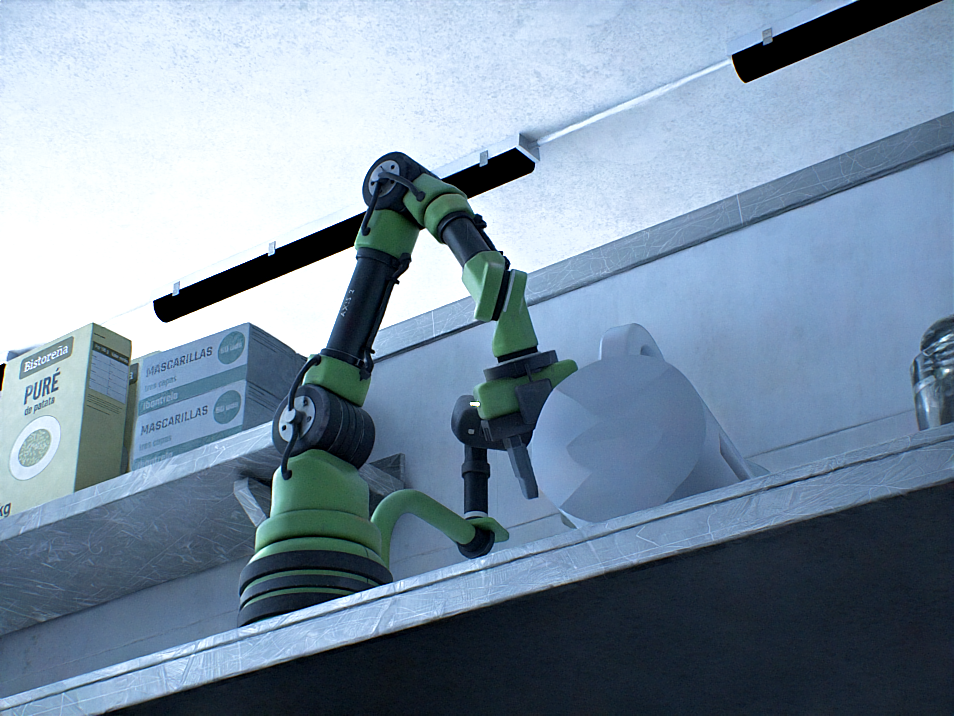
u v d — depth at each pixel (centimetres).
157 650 264.1
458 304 253.6
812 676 153.8
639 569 132.7
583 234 482.6
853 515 126.0
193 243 486.0
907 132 219.9
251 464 233.3
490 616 142.3
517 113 437.0
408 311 516.8
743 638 146.3
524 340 175.4
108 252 489.8
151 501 242.7
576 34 411.9
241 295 509.0
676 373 142.4
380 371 258.9
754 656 149.8
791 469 127.2
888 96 432.3
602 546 134.2
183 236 483.1
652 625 143.9
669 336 230.4
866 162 221.8
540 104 434.0
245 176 459.4
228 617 258.1
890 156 220.0
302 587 170.6
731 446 147.0
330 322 522.0
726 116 438.5
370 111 436.2
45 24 409.3
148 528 250.2
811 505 125.2
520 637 146.2
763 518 127.0
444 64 420.9
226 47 415.7
